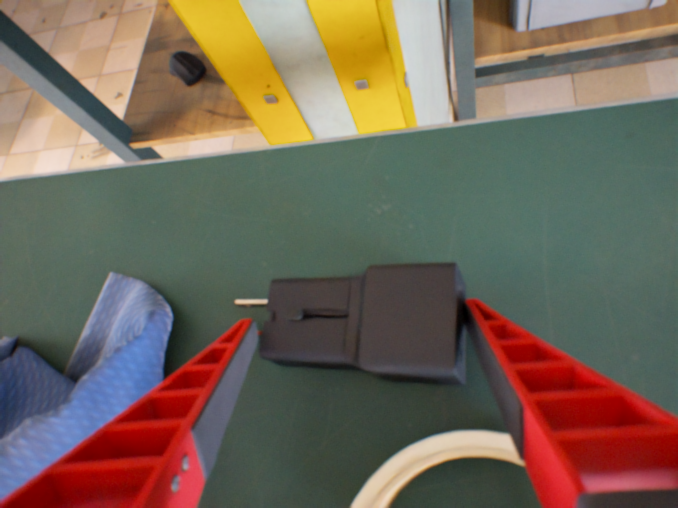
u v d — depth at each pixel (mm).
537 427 98
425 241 192
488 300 176
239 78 333
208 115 966
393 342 152
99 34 1775
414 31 451
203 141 1395
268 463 176
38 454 165
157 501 95
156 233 237
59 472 103
